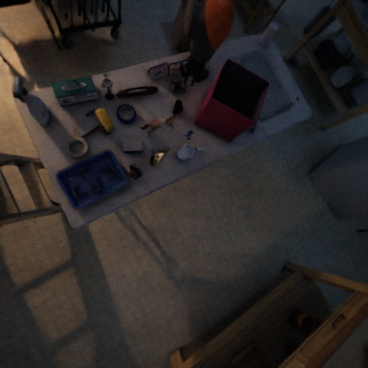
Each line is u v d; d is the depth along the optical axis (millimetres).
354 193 1976
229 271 1849
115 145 1069
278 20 2667
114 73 1146
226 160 2063
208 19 617
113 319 1544
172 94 1216
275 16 2667
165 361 1580
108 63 1936
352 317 1137
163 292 1672
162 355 1582
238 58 1389
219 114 1042
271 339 1575
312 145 2401
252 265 1918
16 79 755
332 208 2281
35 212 1170
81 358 1448
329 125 2389
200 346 1665
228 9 604
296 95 1477
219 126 1145
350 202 2062
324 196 2282
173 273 1721
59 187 963
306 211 2196
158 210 1790
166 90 1210
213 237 1872
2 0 1344
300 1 2859
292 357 1136
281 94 1405
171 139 1158
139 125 1125
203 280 1774
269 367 1530
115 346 1514
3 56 1705
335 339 1069
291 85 1483
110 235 1652
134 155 1085
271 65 1470
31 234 1514
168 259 1732
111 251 1631
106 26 1837
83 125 1018
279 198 2139
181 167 1141
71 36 1892
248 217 2004
